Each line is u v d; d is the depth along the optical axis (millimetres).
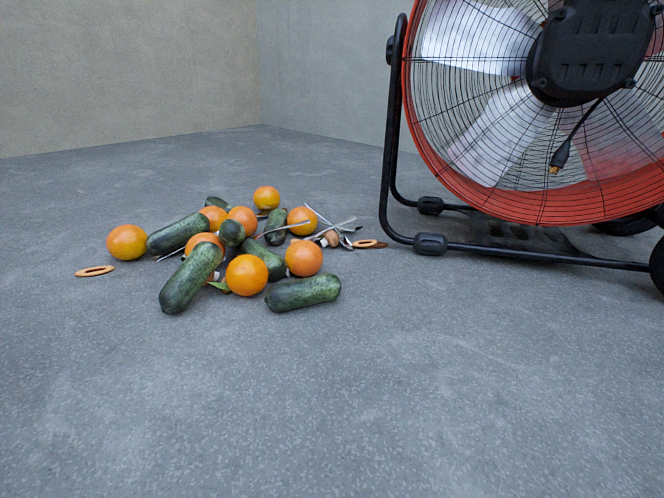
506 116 773
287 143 1850
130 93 1664
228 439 403
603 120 725
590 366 528
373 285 696
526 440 418
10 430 401
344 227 894
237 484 361
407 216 1024
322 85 1961
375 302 647
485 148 808
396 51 690
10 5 1258
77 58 1460
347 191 1200
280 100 2192
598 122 732
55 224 876
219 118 2096
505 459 396
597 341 579
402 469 381
